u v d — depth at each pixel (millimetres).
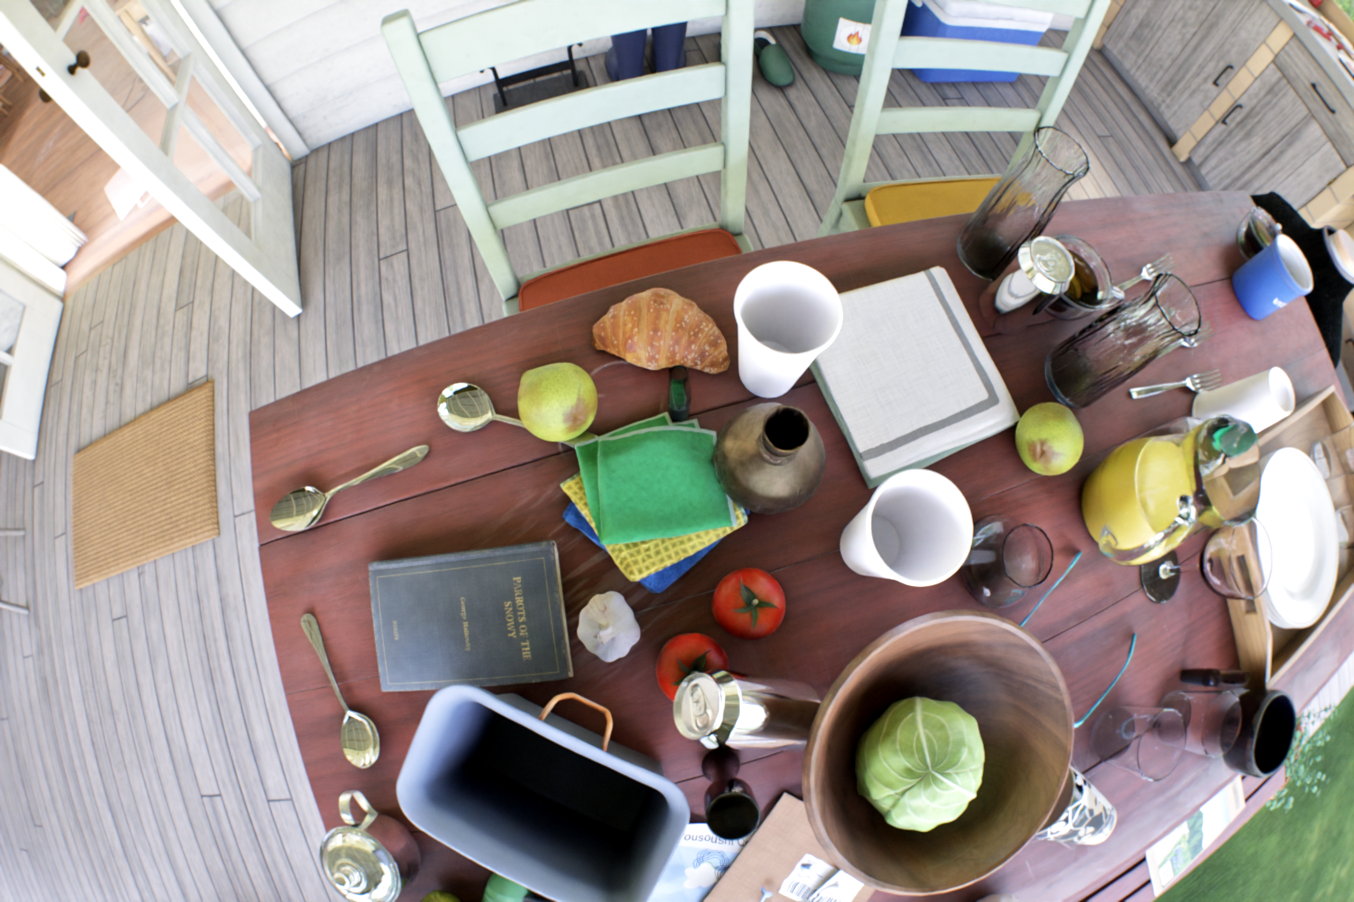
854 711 502
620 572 566
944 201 956
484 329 625
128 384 1407
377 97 1537
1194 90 1412
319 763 511
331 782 507
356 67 1388
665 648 513
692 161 814
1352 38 787
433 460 591
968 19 1377
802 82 1647
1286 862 1016
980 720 506
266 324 1444
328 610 552
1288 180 1173
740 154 812
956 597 560
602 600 523
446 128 619
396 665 518
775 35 1708
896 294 612
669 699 538
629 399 606
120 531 1276
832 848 410
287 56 1225
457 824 392
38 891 909
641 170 803
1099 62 1781
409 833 477
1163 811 490
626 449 565
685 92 693
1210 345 636
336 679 535
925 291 615
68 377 1420
